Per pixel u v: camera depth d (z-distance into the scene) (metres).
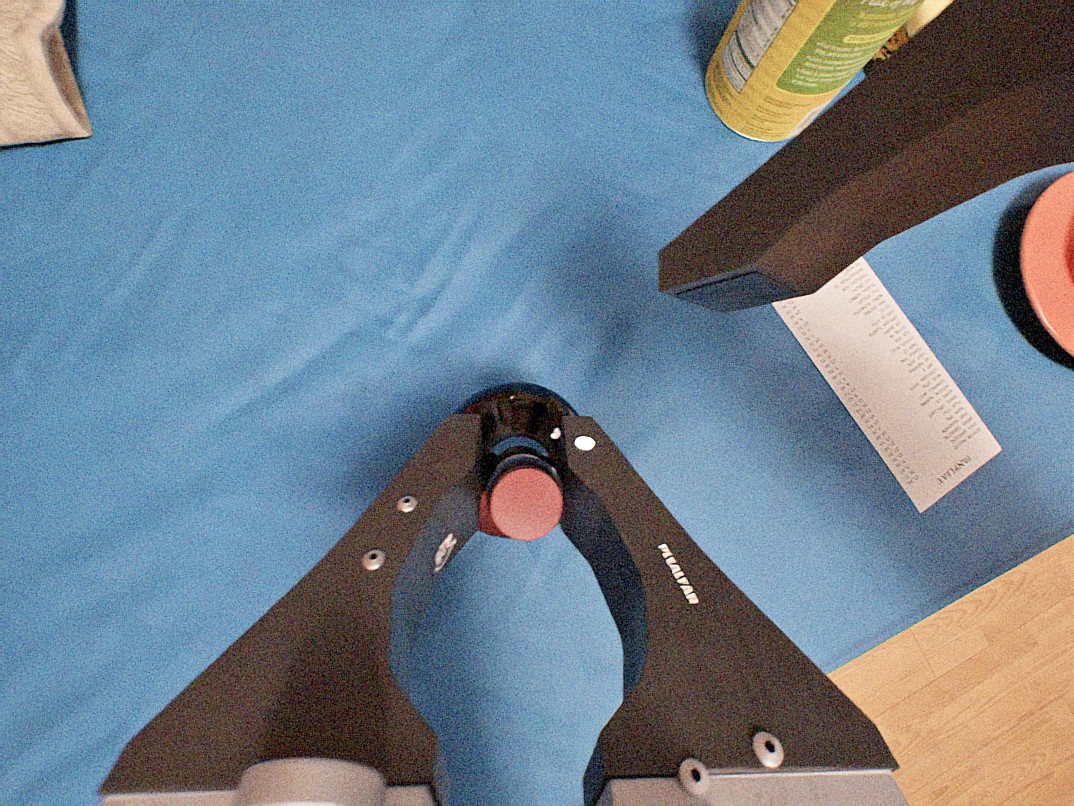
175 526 0.222
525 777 0.220
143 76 0.244
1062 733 1.040
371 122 0.249
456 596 0.227
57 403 0.224
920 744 1.017
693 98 0.263
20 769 0.207
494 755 0.220
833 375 0.250
